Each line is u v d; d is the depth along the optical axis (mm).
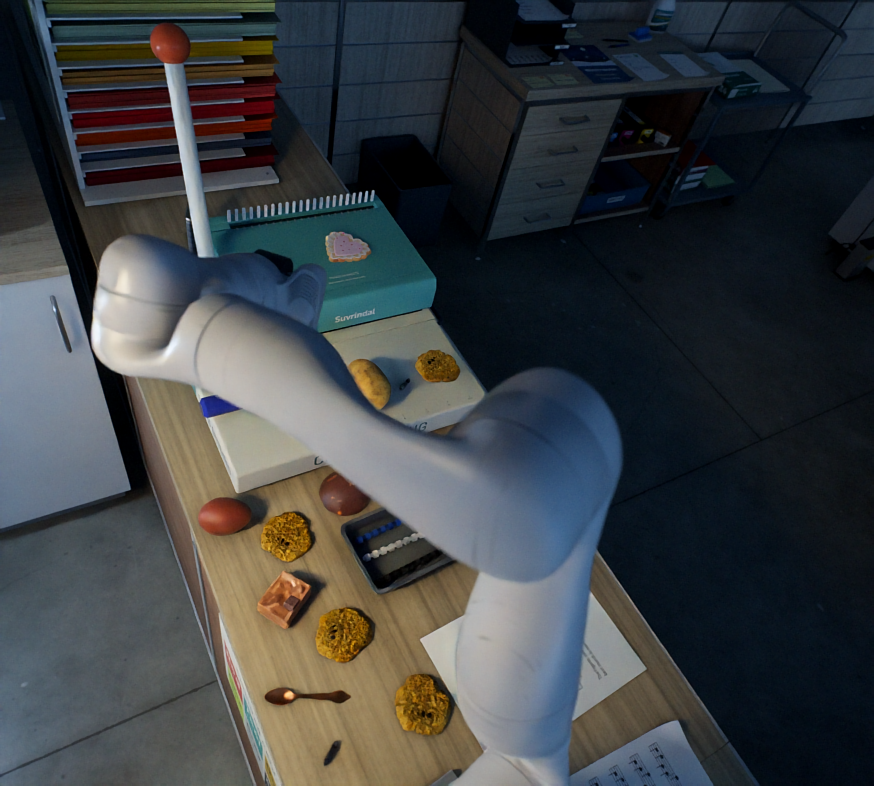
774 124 4339
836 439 2822
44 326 1392
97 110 1358
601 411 370
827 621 2258
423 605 1054
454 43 2766
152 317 477
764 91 3249
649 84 2721
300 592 997
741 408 2820
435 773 911
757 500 2525
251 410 436
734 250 3567
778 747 1957
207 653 1796
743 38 3583
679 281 3291
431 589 1073
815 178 4290
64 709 1650
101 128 1395
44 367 1471
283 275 677
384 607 1039
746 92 3144
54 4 1203
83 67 1288
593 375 2760
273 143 1740
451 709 966
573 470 342
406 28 2615
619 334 2953
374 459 368
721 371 2940
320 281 636
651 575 2228
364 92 2737
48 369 1481
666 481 2491
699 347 3011
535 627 446
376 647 999
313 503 1124
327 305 1214
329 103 2699
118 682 1710
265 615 989
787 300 3381
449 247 3085
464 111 2840
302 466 1127
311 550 1072
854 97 4557
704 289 3293
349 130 2839
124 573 1881
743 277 3427
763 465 2643
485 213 2907
